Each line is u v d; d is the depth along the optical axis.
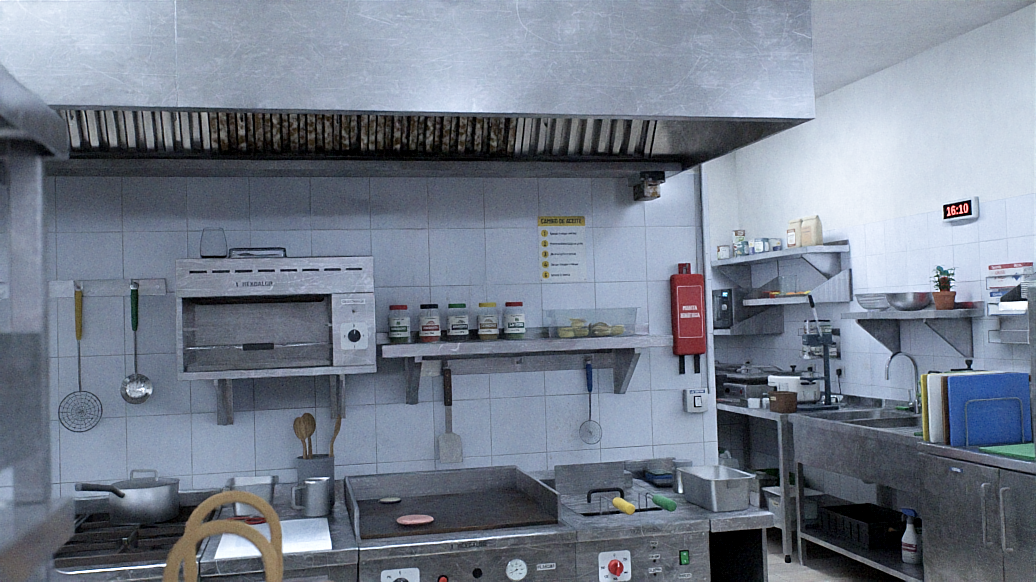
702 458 3.538
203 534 1.103
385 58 2.286
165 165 3.000
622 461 3.210
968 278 5.033
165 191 3.153
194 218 3.170
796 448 5.533
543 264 3.426
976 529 3.940
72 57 2.130
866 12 4.607
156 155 3.029
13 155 0.945
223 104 2.199
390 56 2.289
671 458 3.480
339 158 3.160
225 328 3.150
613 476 3.200
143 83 2.162
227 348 3.149
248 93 2.212
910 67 5.463
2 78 0.768
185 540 1.098
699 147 3.233
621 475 3.207
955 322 4.999
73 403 3.066
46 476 0.948
